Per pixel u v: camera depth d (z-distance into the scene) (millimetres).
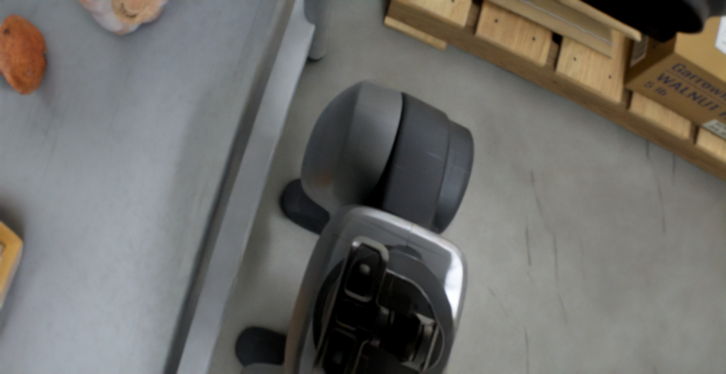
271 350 1199
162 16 367
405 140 558
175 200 358
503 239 1286
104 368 346
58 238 351
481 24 1174
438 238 504
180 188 359
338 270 490
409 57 1306
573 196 1305
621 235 1306
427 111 582
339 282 433
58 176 354
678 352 1293
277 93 1077
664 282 1304
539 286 1283
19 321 344
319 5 1012
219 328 1040
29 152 354
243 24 370
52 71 359
